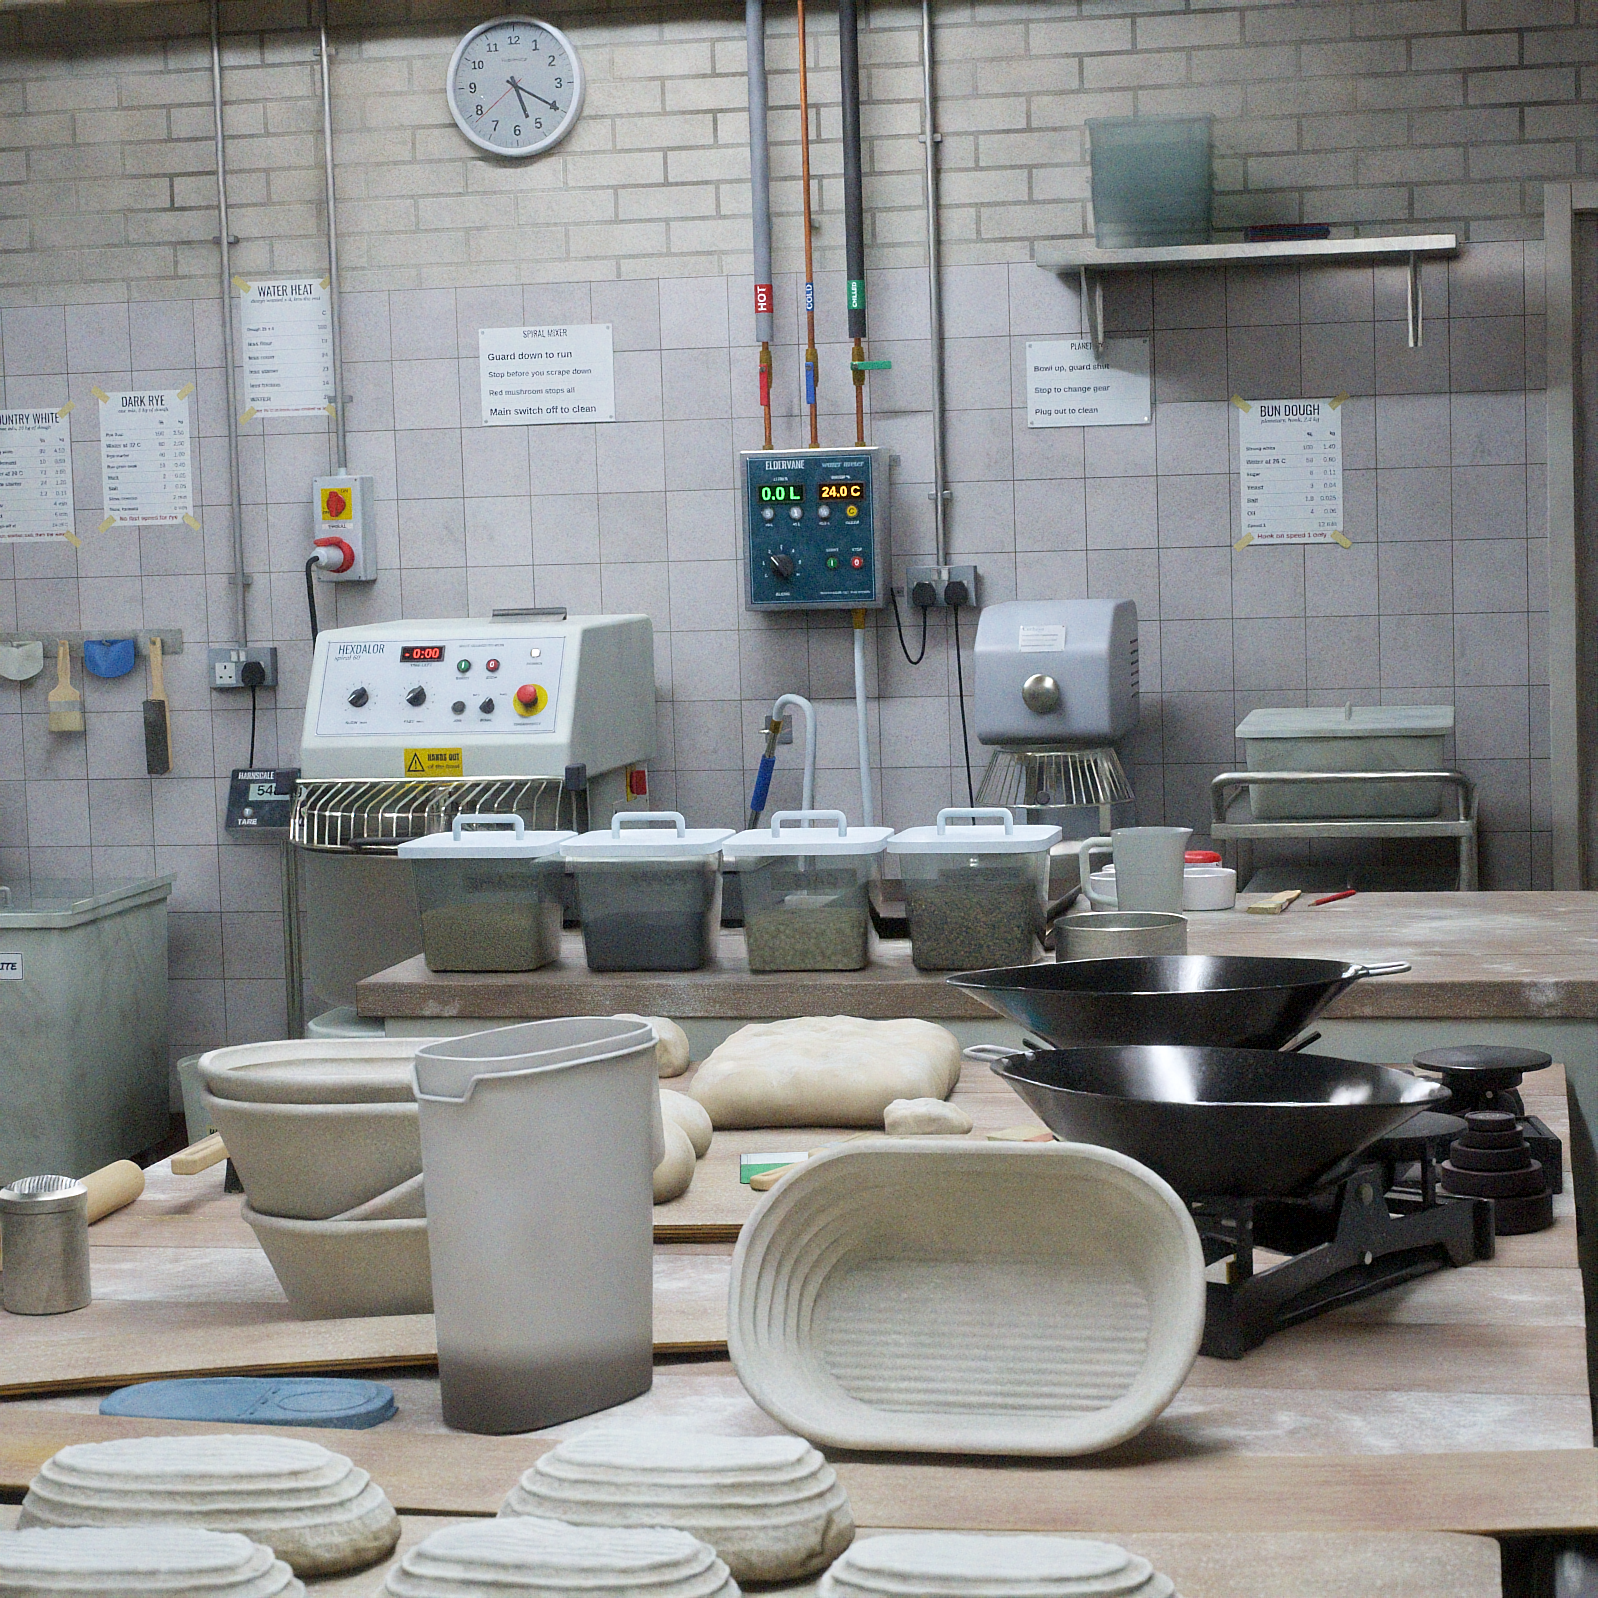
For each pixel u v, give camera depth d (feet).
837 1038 12.017
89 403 25.515
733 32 24.288
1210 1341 8.402
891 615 24.448
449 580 25.082
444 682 22.686
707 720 24.790
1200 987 10.644
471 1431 7.954
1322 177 23.563
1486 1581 6.468
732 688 24.731
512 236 24.748
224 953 25.704
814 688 24.610
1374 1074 8.606
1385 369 23.598
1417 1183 10.211
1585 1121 12.443
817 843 13.033
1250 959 10.624
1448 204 23.411
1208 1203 8.560
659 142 24.468
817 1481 6.769
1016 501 24.193
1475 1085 10.219
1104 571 24.115
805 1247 7.926
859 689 24.301
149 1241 10.123
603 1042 8.018
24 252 25.507
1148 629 24.090
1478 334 23.451
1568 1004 12.379
